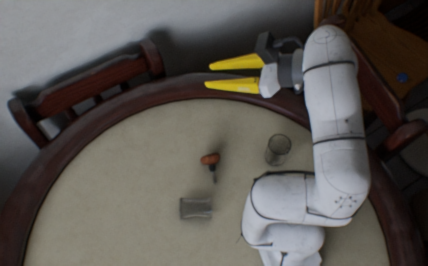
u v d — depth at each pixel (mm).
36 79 1226
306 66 658
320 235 832
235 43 1699
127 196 1153
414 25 2363
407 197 1925
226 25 1558
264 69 767
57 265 1072
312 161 1202
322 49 653
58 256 1082
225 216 1128
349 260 1079
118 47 1312
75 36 1176
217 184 1169
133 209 1137
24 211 1101
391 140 1186
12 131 1353
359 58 1275
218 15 1479
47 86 1275
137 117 1266
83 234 1107
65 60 1229
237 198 1151
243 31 1661
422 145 2001
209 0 1384
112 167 1192
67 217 1127
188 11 1367
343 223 667
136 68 1314
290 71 736
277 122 1259
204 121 1260
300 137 1237
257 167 1193
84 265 1072
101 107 1240
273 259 1006
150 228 1113
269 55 709
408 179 1964
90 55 1271
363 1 1719
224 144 1225
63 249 1090
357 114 636
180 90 1273
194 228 1113
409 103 2149
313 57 654
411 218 1099
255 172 1186
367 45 1763
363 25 1803
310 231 829
